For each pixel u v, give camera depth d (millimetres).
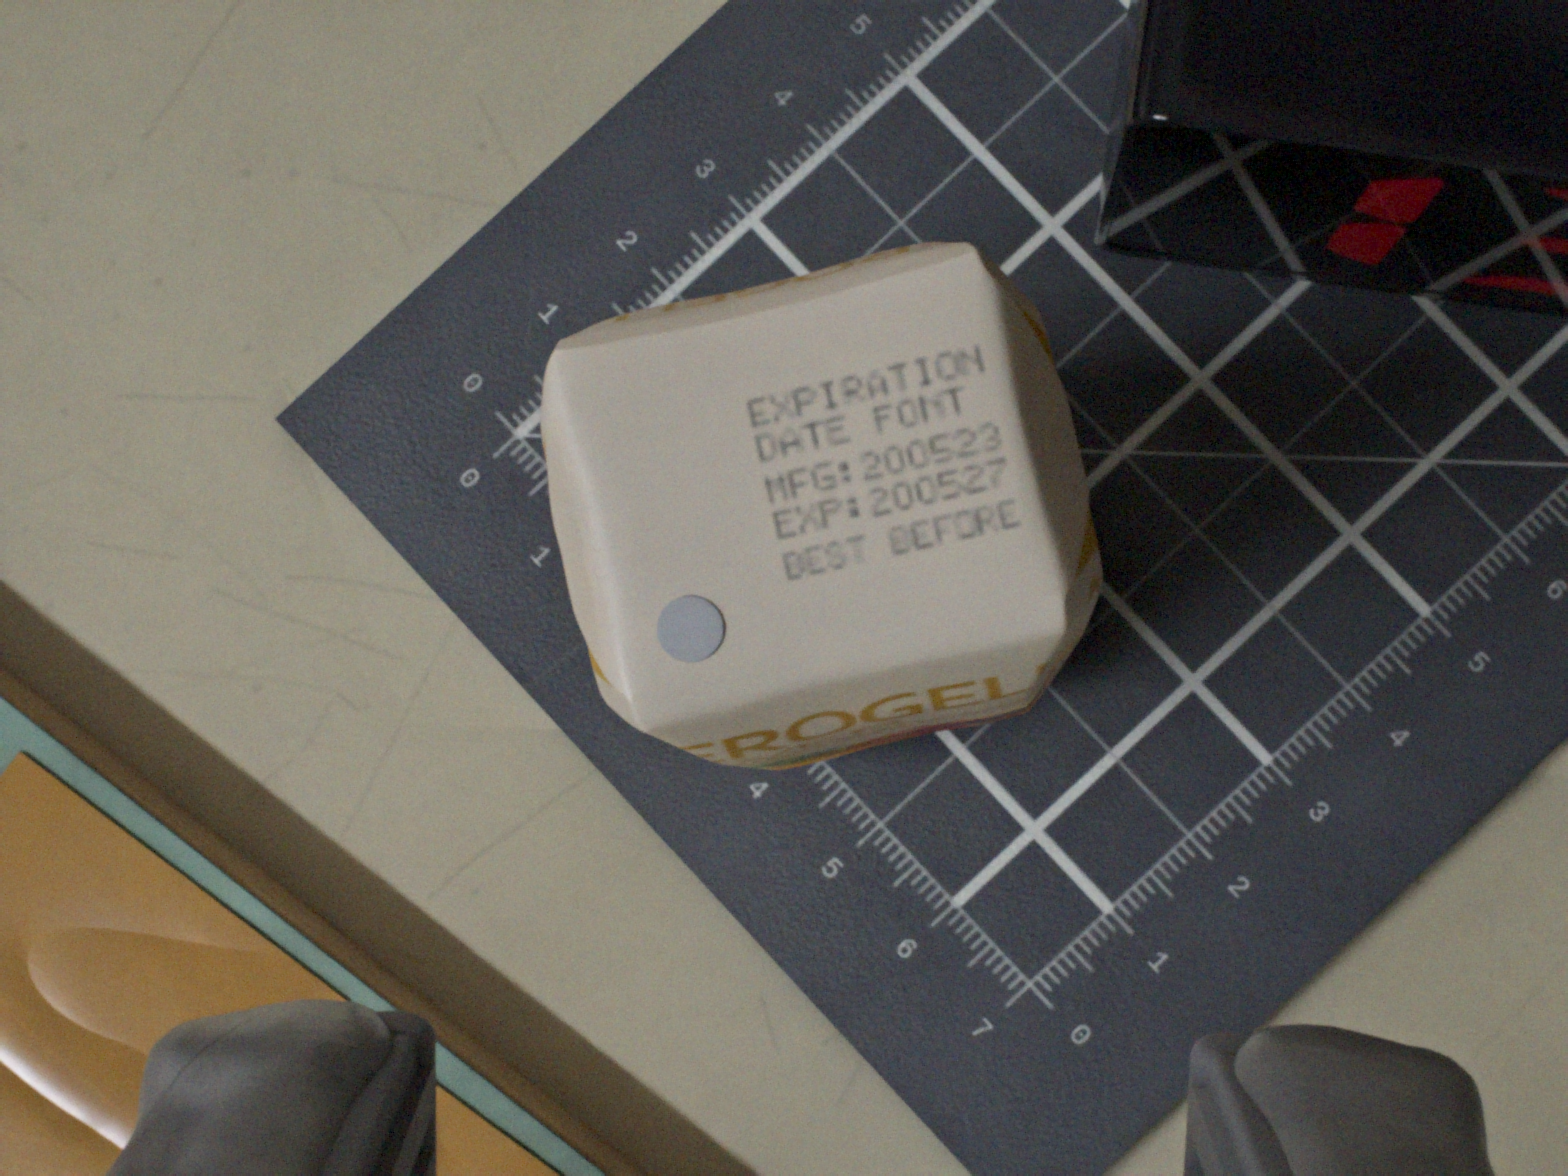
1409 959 346
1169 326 351
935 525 248
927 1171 347
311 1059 136
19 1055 338
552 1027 351
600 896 352
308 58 363
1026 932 345
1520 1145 343
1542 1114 343
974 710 271
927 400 249
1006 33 355
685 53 357
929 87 355
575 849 352
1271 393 349
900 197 354
